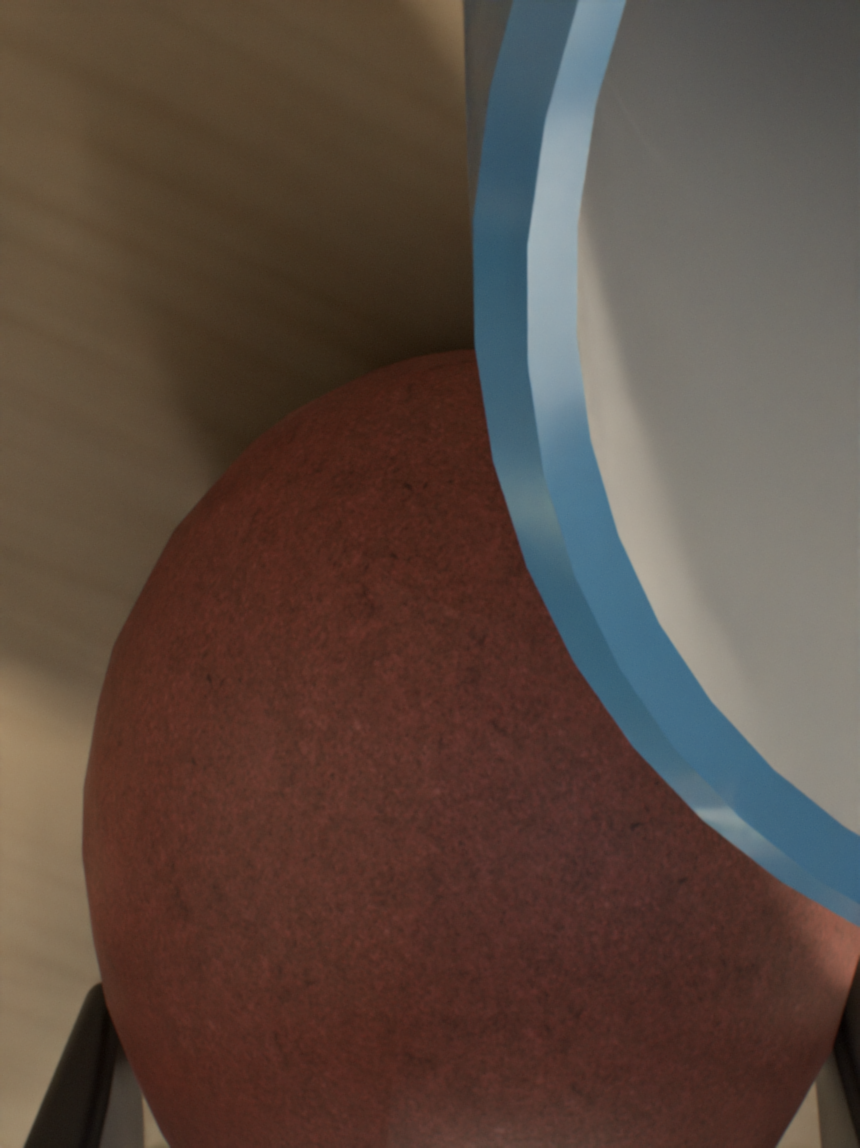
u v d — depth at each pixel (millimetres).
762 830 129
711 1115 202
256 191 224
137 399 235
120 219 225
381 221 225
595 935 192
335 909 193
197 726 199
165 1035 206
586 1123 198
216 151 221
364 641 193
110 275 228
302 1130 201
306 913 194
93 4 214
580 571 120
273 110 219
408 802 191
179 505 241
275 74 218
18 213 224
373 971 193
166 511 241
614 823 192
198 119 220
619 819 192
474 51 116
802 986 204
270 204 224
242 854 196
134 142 221
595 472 119
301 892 194
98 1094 222
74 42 215
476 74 115
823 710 136
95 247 226
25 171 222
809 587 142
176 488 240
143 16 214
